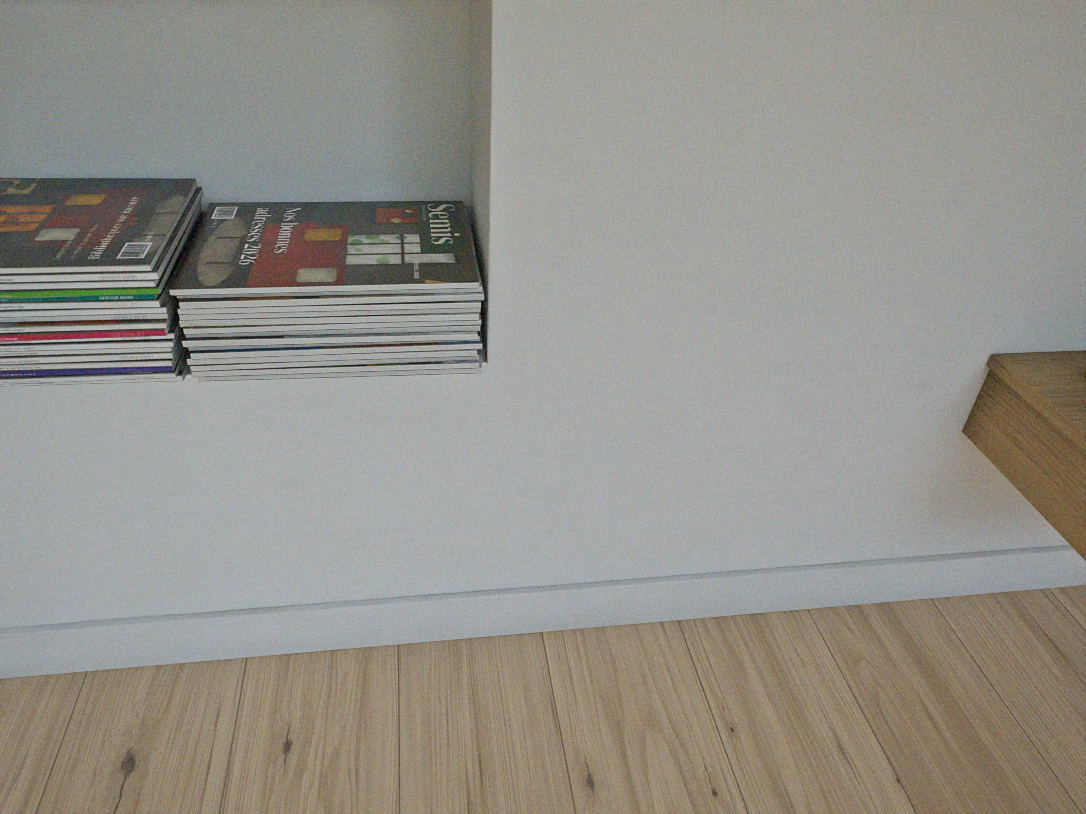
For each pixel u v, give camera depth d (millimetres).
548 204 744
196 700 976
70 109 830
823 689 1032
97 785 884
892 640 1103
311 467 881
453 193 941
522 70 671
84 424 808
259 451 858
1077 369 905
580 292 802
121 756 913
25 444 811
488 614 1048
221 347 766
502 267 774
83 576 925
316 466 881
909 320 883
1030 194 812
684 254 795
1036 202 819
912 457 1009
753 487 999
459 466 911
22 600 932
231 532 918
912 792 924
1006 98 748
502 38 655
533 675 1028
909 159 770
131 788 883
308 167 899
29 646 961
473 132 873
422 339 786
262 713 966
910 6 687
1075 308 907
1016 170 794
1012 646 1105
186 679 999
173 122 852
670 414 911
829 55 701
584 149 718
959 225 821
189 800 875
